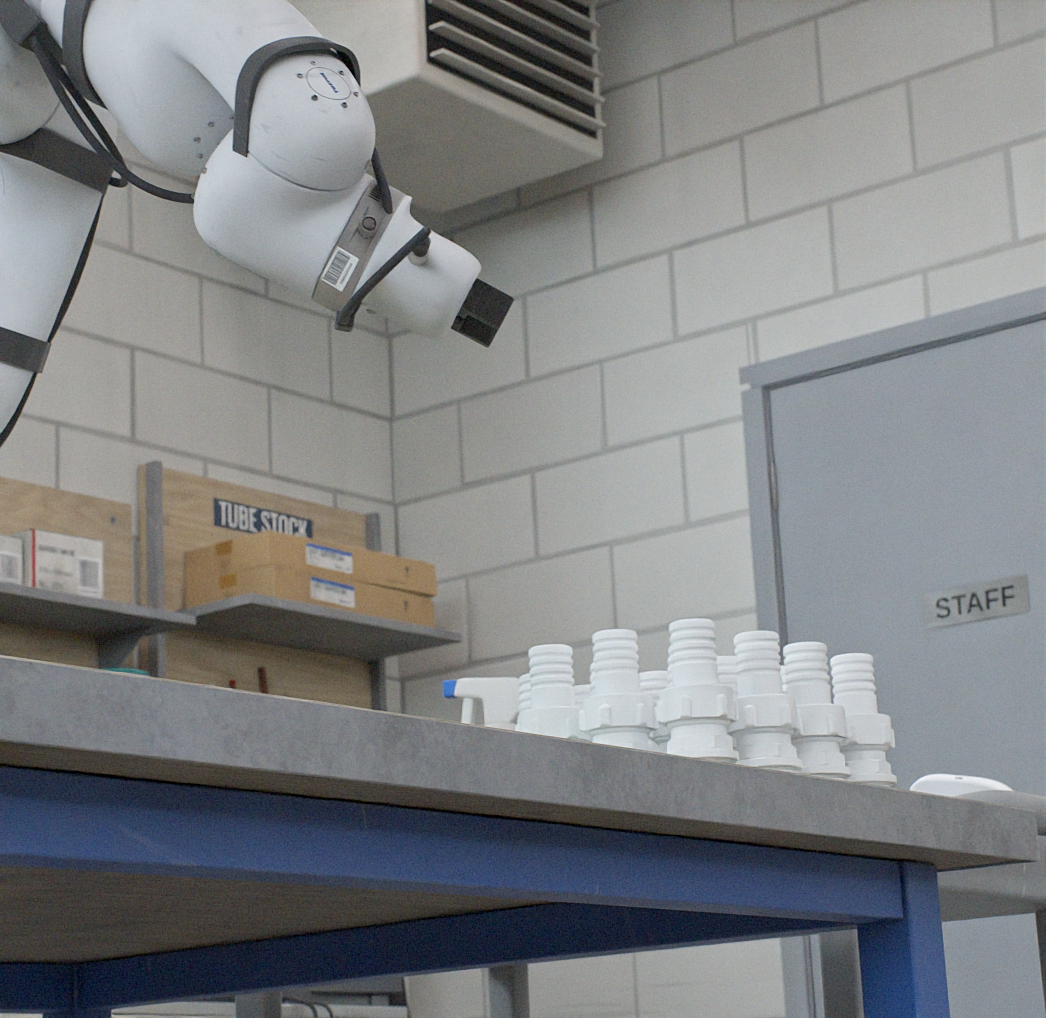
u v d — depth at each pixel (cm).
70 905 180.4
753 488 519.4
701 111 543.5
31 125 156.7
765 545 515.5
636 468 539.2
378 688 556.2
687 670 165.2
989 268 493.2
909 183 507.8
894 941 177.4
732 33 541.9
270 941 215.0
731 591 519.0
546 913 197.3
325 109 137.9
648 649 529.8
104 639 497.5
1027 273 487.8
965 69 504.0
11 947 210.6
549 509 552.3
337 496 566.0
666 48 552.3
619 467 542.1
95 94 149.7
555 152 526.7
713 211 537.3
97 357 516.1
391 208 141.6
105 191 163.8
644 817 148.7
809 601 508.6
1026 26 496.7
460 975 547.2
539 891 146.0
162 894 176.7
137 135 146.6
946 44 507.7
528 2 519.6
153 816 123.4
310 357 567.6
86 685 113.8
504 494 561.1
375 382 583.8
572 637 542.7
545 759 139.0
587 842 150.2
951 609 487.9
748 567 517.3
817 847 168.6
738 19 541.2
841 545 506.0
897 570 497.0
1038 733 472.7
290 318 564.7
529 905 199.1
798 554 512.0
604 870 151.0
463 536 566.6
